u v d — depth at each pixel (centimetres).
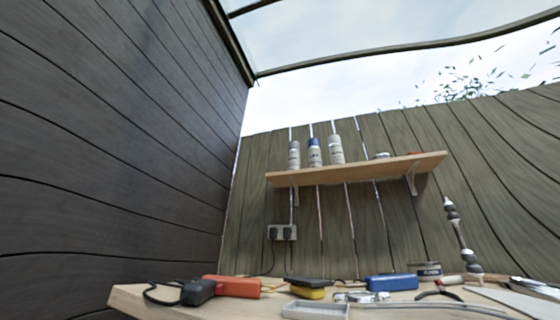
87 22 38.5
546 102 67.1
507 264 46.6
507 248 48.3
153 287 30.4
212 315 21.8
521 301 24.9
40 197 28.5
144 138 54.6
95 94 40.5
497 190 57.0
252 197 96.5
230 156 109.0
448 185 65.5
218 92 104.3
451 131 76.4
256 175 103.5
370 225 69.8
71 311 30.0
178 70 72.9
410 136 83.4
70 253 32.3
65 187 32.4
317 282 33.7
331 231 73.9
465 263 50.2
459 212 58.9
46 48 31.4
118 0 46.4
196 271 67.3
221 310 24.4
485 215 54.7
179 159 68.8
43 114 30.1
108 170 42.4
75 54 35.8
